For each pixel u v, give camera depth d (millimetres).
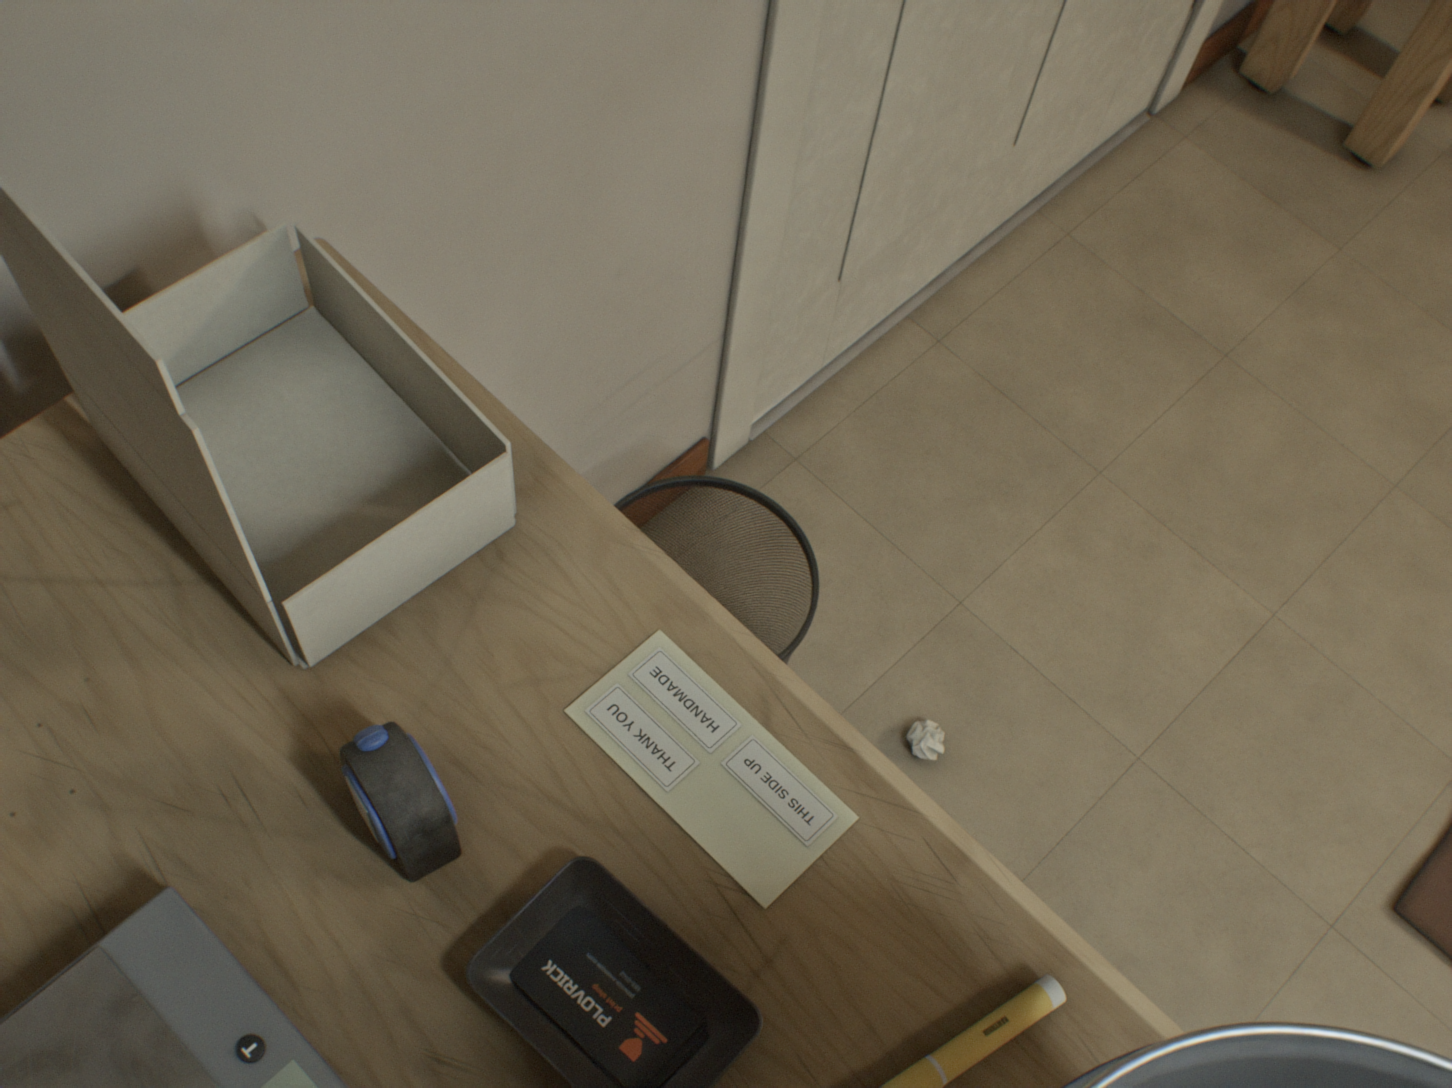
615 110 1204
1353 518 1969
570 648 792
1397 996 1690
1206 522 1948
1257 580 1915
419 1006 705
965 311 2067
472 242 1185
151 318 786
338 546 803
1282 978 1688
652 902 735
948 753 1775
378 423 839
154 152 879
